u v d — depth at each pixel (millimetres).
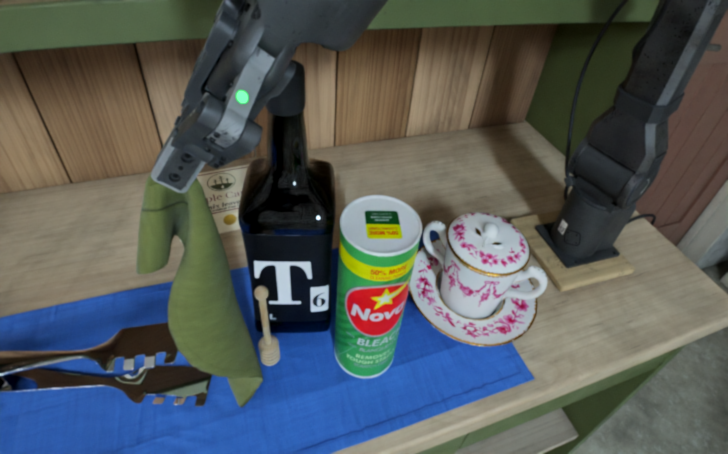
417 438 393
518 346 473
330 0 158
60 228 542
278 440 380
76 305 461
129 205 583
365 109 706
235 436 379
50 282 481
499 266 407
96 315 454
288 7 157
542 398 443
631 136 448
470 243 421
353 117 708
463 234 430
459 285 441
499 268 407
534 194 679
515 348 469
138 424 378
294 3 156
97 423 375
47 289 474
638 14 495
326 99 669
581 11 464
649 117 422
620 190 475
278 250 371
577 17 467
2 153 549
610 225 532
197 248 263
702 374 1505
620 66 631
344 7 163
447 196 656
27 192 585
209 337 292
